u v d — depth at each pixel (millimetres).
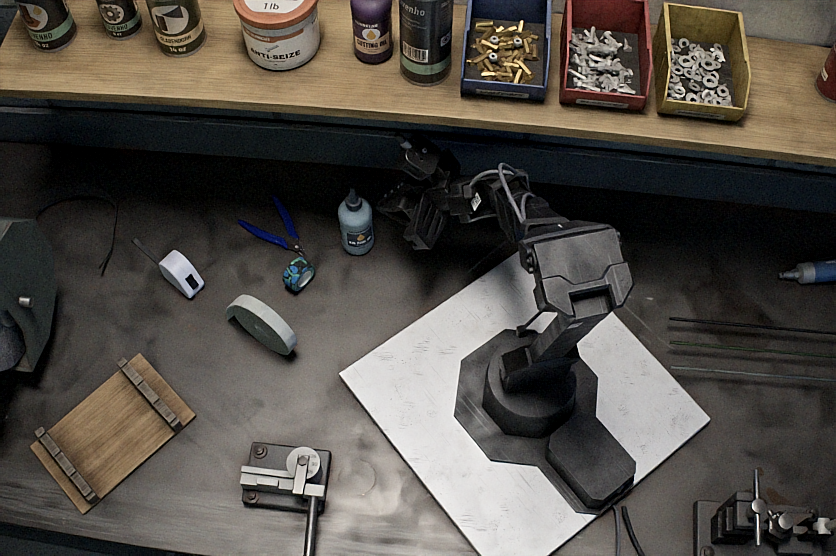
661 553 1235
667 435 1306
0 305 1174
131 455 1292
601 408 1327
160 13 1113
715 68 1149
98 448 1296
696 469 1294
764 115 1141
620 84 1135
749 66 1083
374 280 1444
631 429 1311
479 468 1284
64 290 1433
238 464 1297
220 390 1353
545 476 1276
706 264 1460
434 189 1254
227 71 1170
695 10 1135
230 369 1369
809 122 1137
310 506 1210
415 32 1076
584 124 1129
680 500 1272
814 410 1336
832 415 1332
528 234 984
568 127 1127
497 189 1186
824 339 1395
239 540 1244
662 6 1140
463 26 1209
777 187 1464
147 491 1275
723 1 1167
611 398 1335
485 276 1433
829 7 1146
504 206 1138
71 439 1302
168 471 1291
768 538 1204
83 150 1569
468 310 1404
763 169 1443
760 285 1442
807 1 1143
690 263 1461
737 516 1145
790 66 1184
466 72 1150
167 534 1245
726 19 1140
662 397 1335
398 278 1446
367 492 1279
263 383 1359
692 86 1135
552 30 1207
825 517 1255
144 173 1544
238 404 1342
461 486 1271
